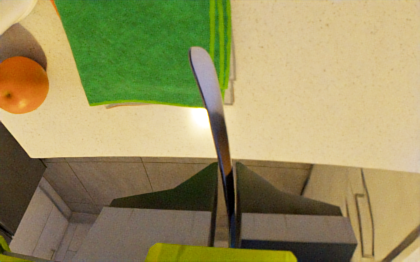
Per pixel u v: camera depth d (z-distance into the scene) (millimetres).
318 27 117
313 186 890
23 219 2244
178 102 266
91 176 2163
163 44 207
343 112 155
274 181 1277
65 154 464
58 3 210
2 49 314
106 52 243
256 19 151
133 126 343
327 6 98
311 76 156
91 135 395
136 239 77
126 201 98
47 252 2519
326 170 716
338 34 108
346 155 184
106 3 195
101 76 272
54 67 311
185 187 97
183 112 285
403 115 99
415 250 166
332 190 652
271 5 132
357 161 177
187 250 52
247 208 70
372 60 97
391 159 137
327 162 210
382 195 310
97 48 243
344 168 542
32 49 298
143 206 92
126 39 220
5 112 427
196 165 1534
